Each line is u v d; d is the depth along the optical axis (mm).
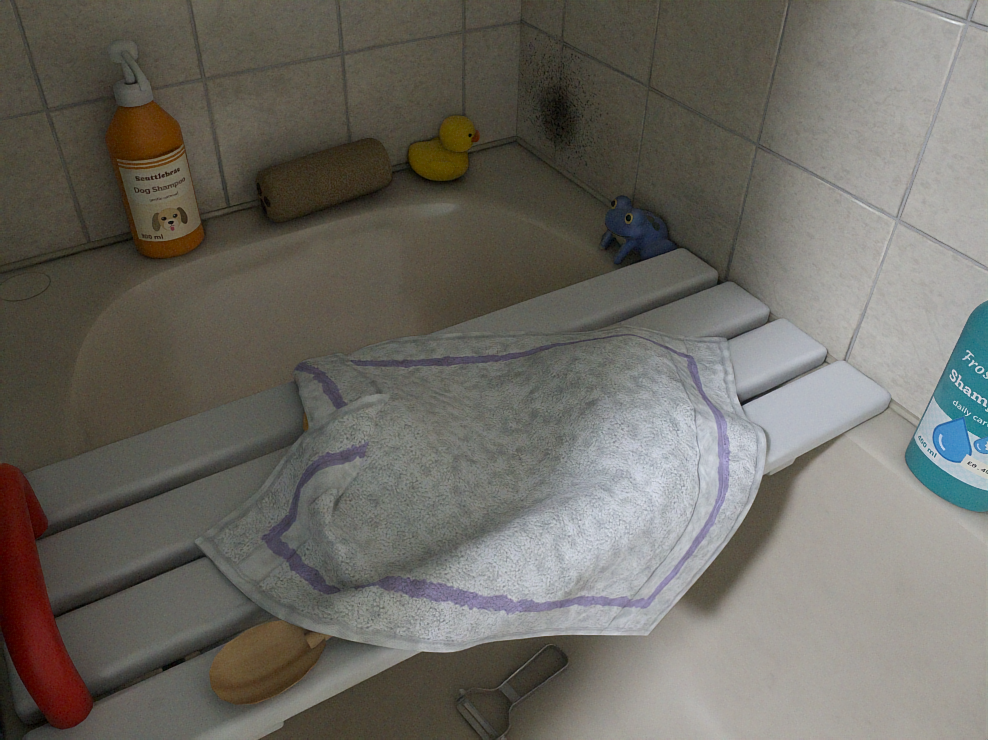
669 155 848
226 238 895
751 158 754
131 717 459
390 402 613
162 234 834
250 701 458
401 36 927
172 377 891
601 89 908
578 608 593
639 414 604
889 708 720
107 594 541
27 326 769
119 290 822
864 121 639
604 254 885
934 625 655
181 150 808
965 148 575
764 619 833
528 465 609
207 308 893
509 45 1007
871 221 664
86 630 501
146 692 471
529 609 545
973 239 592
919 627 669
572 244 909
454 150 975
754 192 764
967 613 625
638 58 840
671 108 823
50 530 573
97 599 539
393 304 1016
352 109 947
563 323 750
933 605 651
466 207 971
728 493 607
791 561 780
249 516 568
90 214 856
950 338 635
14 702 466
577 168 997
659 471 582
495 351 711
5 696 489
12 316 781
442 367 693
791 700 825
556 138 1015
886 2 590
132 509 575
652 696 943
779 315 787
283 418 649
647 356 656
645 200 905
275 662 486
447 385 674
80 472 601
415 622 499
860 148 650
